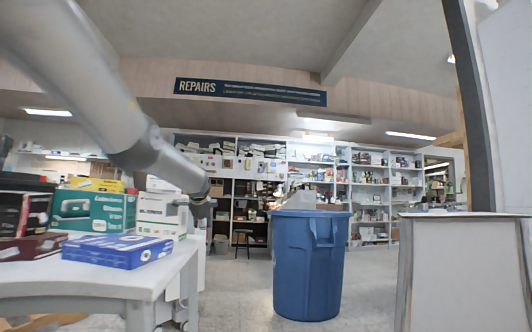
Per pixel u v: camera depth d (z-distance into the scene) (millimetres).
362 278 2886
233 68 3519
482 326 668
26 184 624
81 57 230
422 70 3389
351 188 4927
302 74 3692
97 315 1484
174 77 3347
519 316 639
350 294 2331
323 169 5139
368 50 3069
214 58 3419
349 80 3820
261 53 3294
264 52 3268
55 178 3965
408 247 803
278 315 1834
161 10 2390
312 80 3703
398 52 3031
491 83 1149
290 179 4736
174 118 4163
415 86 3907
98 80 258
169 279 460
